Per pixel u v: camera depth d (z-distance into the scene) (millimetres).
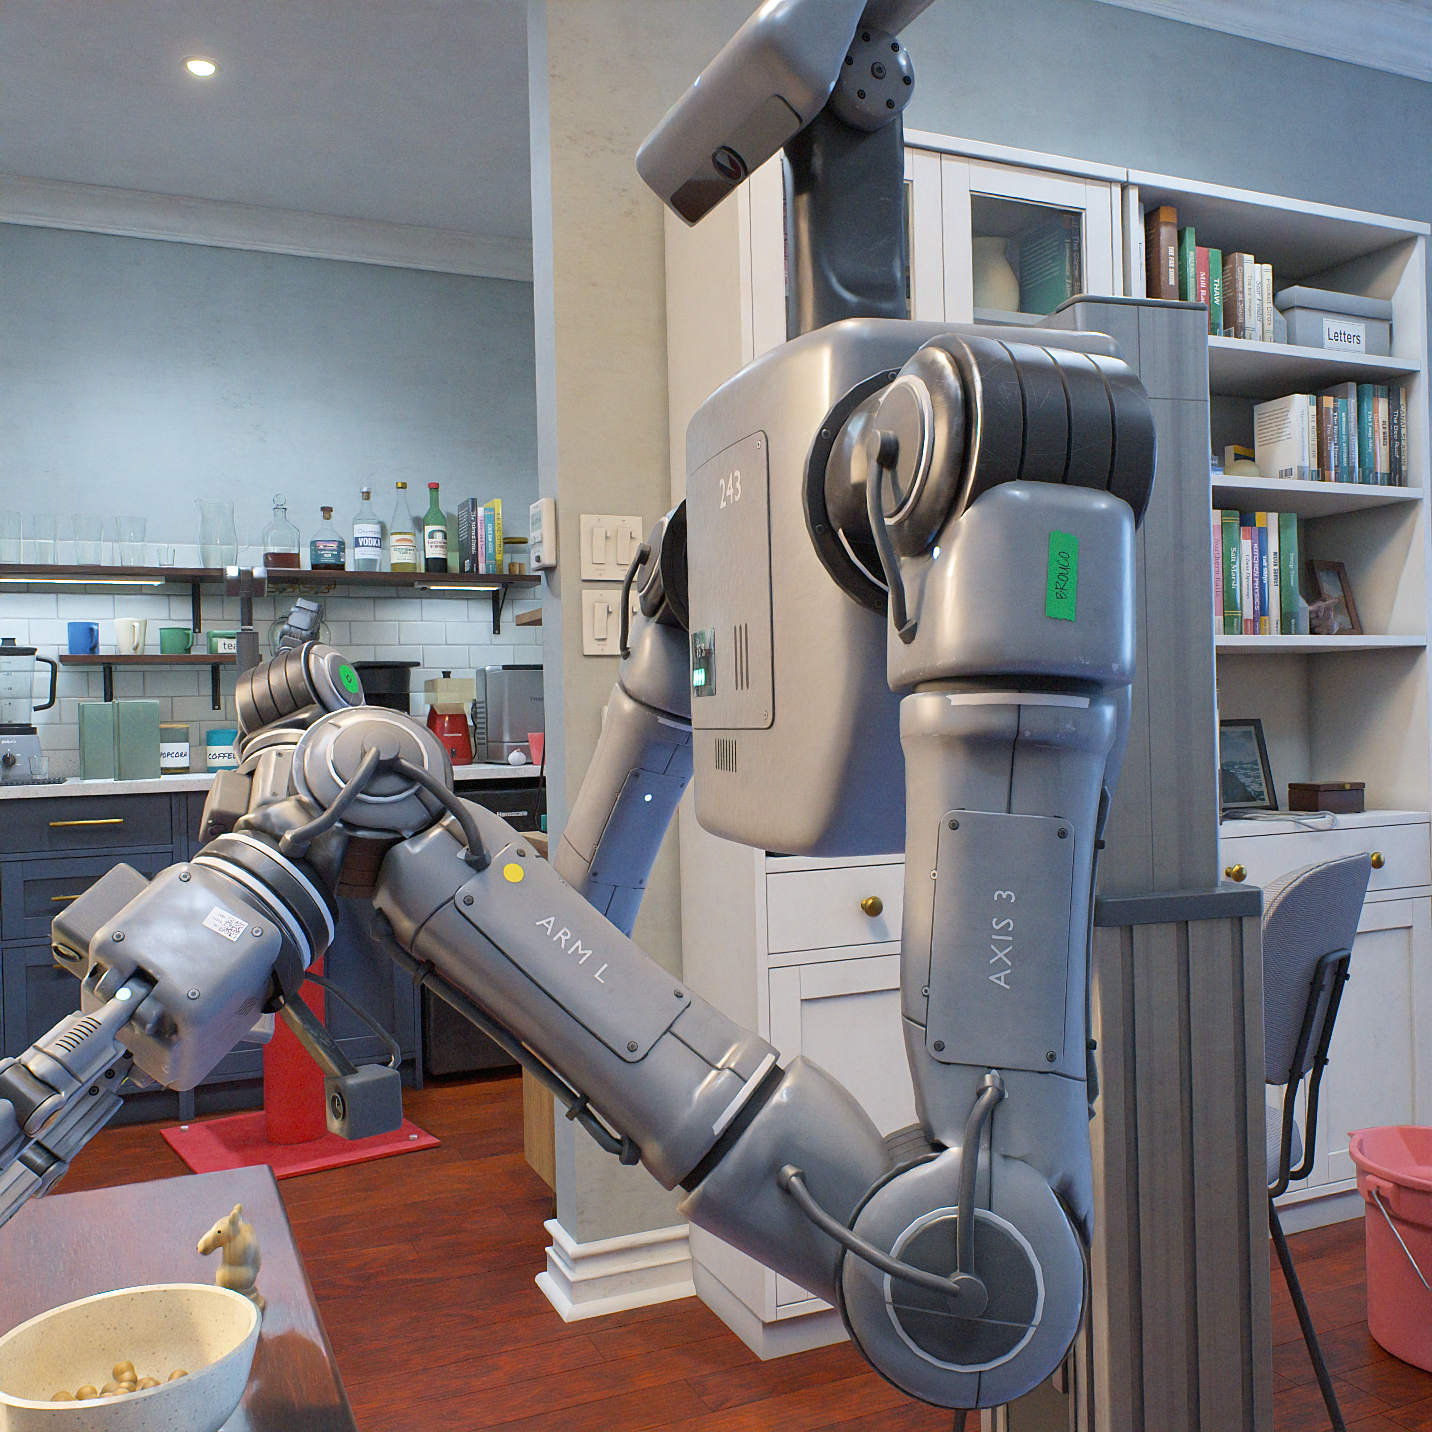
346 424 4235
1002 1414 872
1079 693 523
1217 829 787
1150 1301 757
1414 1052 2689
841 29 685
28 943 3354
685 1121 519
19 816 3349
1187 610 782
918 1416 1939
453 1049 3760
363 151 3675
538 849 2588
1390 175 3137
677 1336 2209
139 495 3990
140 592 3982
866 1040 2183
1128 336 771
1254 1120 777
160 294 4017
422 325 4334
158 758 3570
